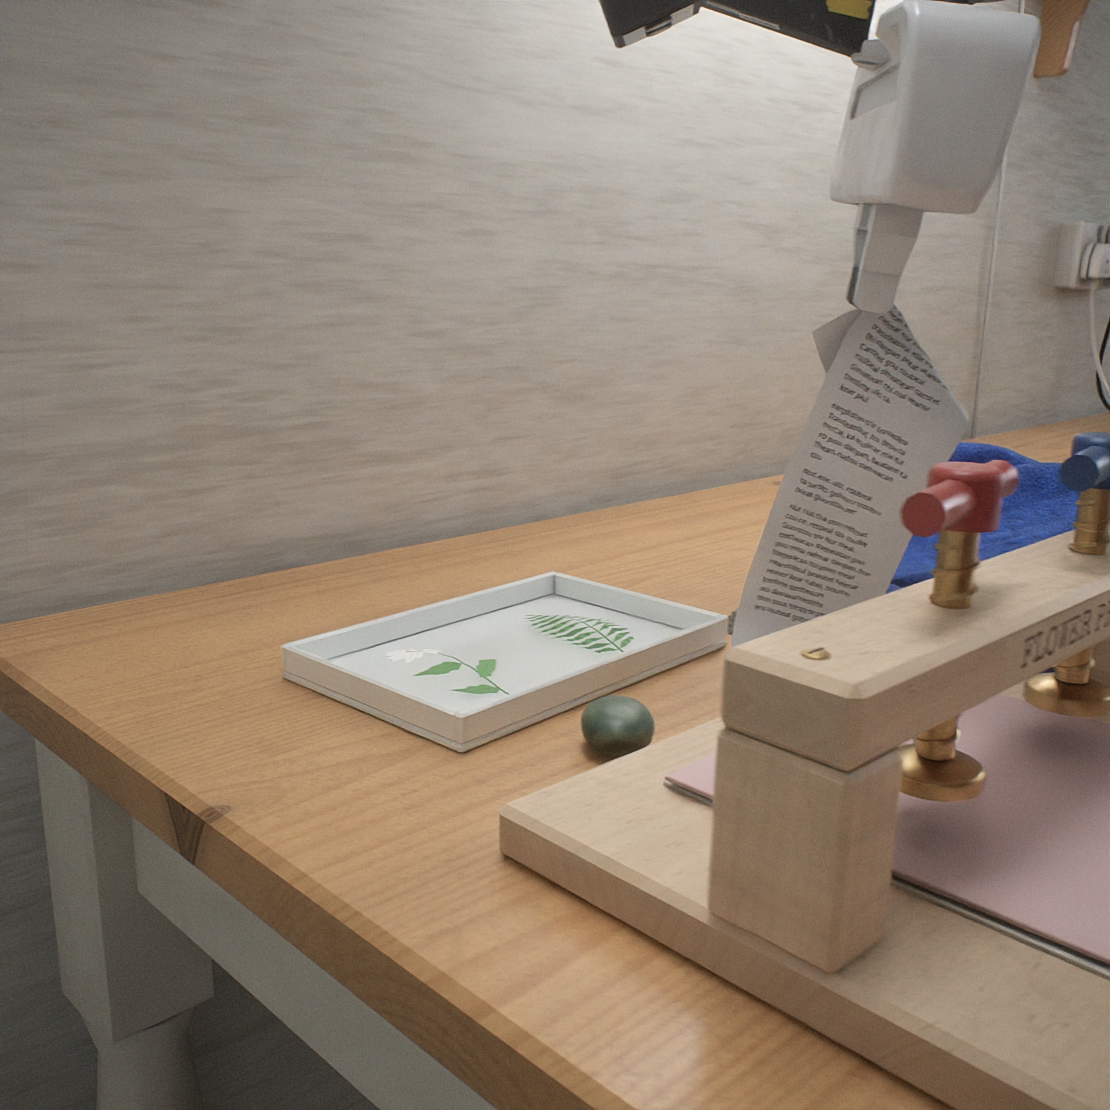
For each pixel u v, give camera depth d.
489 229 0.858
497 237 0.865
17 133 0.623
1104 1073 0.271
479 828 0.424
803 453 0.571
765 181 1.070
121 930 0.637
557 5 0.859
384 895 0.379
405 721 0.510
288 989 0.521
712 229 1.032
